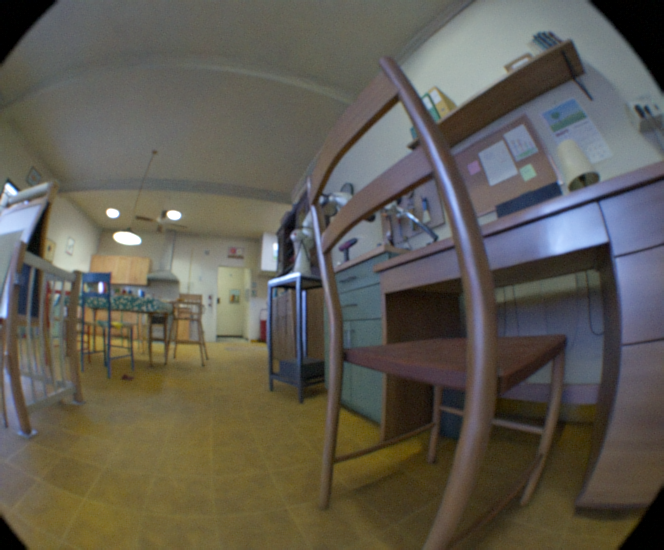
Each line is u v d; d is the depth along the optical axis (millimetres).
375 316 1032
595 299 468
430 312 975
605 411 184
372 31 1150
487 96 686
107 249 4631
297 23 1078
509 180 838
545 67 320
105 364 1542
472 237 186
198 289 5809
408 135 1531
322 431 949
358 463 659
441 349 398
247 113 2239
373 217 1477
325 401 1401
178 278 5314
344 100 1972
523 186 769
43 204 447
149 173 2982
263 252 6058
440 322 1001
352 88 1933
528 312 790
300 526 352
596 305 462
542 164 641
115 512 200
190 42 1031
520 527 167
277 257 3919
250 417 1082
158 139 2291
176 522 272
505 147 813
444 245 589
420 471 553
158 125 2035
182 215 4754
